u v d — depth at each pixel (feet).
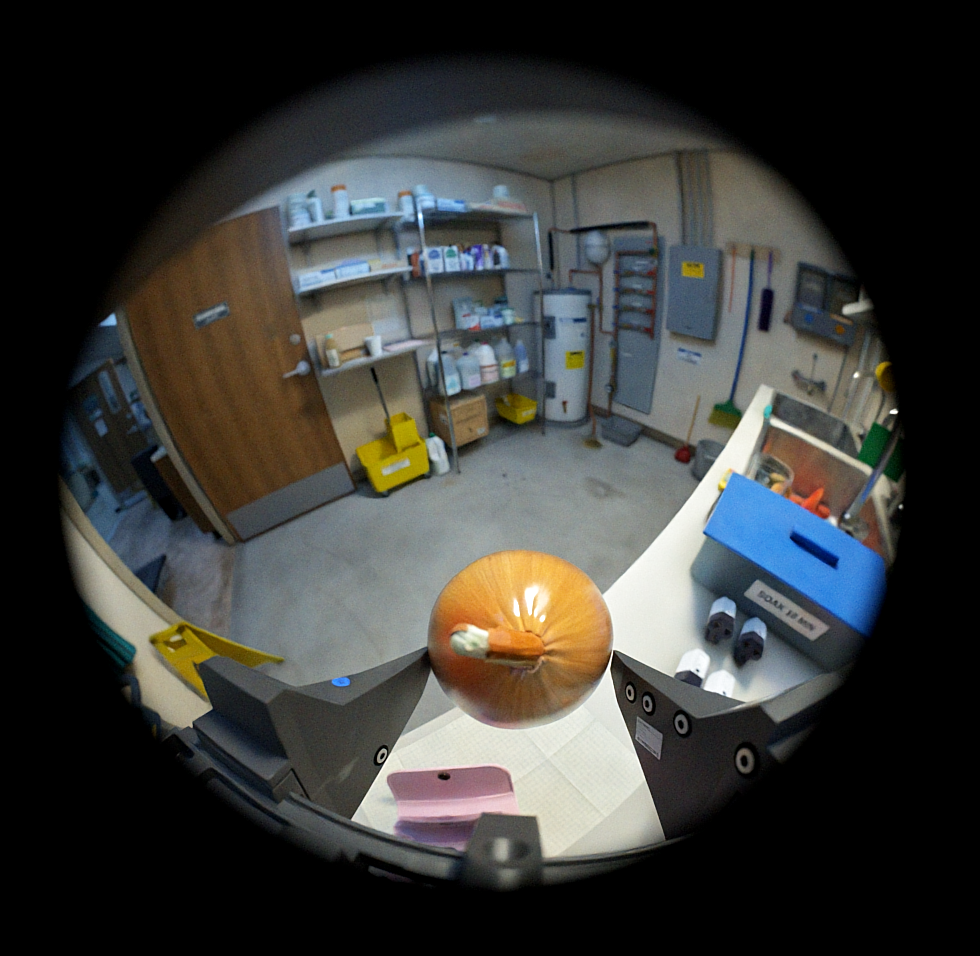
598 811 0.382
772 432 1.973
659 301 5.520
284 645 3.405
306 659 3.253
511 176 5.283
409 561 4.857
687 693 0.165
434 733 0.650
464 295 6.491
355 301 5.168
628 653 0.799
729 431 5.360
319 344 4.335
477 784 0.477
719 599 0.813
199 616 3.586
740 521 0.834
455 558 4.844
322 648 3.436
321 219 3.490
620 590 1.020
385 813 0.412
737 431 1.937
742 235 3.069
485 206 4.354
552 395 7.994
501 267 5.695
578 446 7.488
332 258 4.431
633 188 4.314
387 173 3.950
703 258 3.891
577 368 7.451
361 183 3.825
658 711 0.174
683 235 4.064
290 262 3.989
